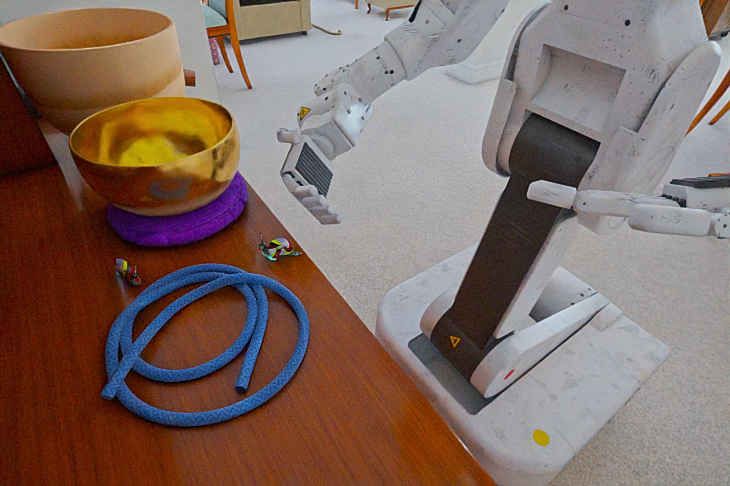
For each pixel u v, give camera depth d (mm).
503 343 765
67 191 655
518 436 764
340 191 1991
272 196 1940
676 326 1444
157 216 546
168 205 518
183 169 493
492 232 692
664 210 172
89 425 383
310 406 404
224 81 2982
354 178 2081
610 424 1171
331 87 715
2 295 494
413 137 2436
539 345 804
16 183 667
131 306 461
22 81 603
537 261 642
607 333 949
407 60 710
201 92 2008
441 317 828
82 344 447
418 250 1693
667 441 1141
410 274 1589
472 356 773
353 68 722
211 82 2008
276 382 410
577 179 547
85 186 667
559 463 739
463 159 2263
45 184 668
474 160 2259
